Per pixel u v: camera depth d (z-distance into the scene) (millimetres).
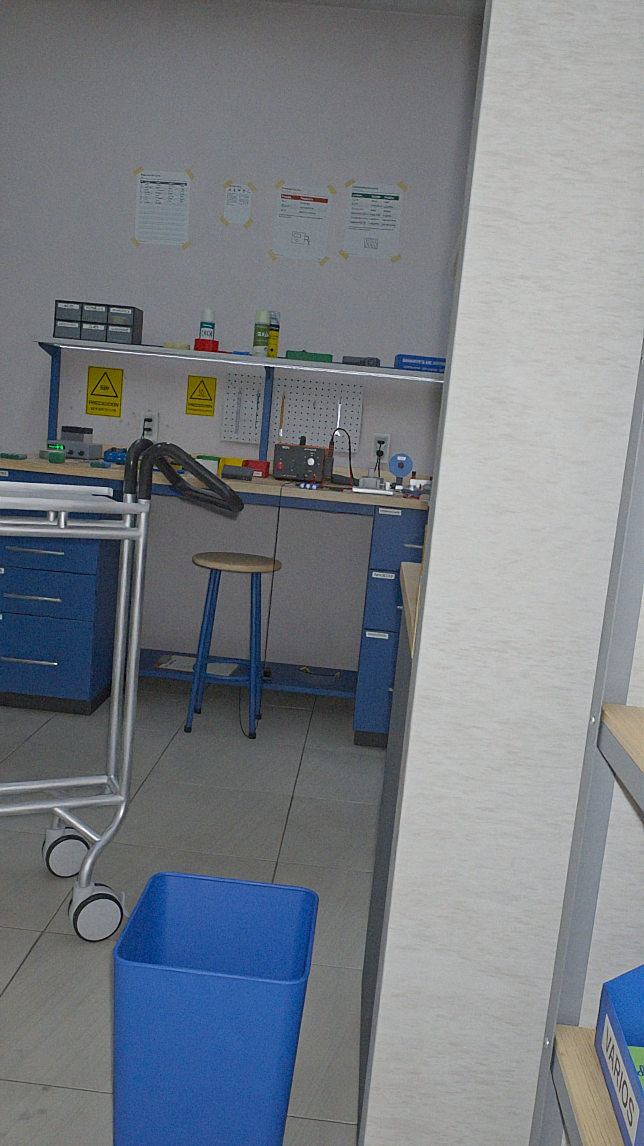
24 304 3898
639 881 1031
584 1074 953
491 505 981
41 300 3891
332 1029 1795
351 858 2520
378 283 3804
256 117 3739
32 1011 1764
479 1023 1066
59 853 2244
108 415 3942
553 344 954
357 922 2195
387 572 3274
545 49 915
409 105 3700
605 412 961
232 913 1546
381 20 3661
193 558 3368
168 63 3729
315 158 3749
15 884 2220
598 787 995
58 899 2171
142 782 2901
